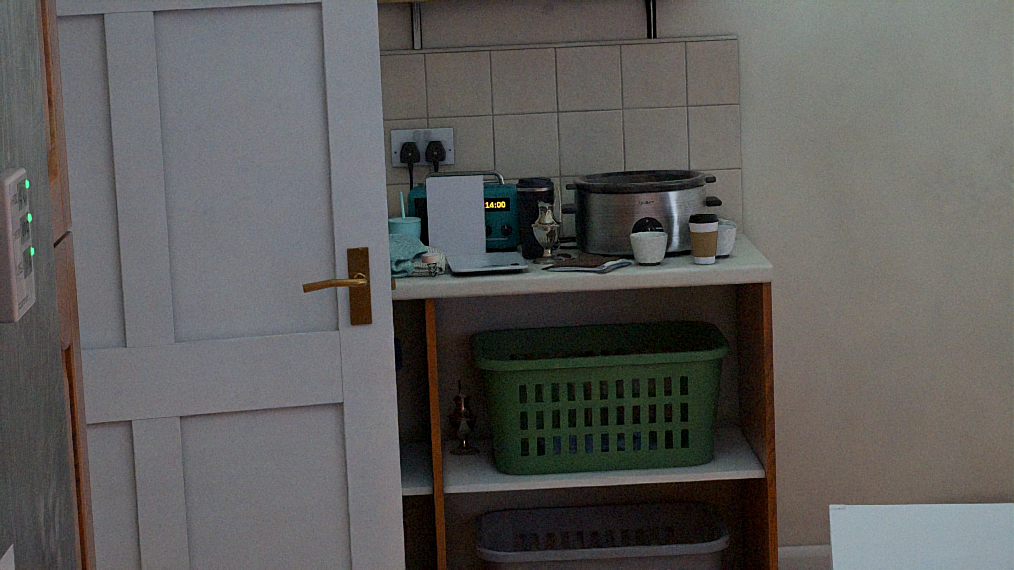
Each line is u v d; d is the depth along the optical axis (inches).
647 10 226.96
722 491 234.64
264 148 183.68
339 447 188.37
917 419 234.16
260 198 184.19
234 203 183.84
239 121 182.99
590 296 231.12
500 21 226.65
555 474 217.73
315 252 185.68
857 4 227.55
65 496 86.49
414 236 221.52
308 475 188.20
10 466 75.76
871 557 136.80
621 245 216.92
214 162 183.06
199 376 184.73
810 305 232.00
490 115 227.80
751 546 228.55
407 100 227.23
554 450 220.87
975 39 228.46
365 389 187.54
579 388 215.94
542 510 232.38
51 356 84.84
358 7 182.99
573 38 227.14
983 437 234.67
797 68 228.32
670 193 216.42
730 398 233.19
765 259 214.24
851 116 229.22
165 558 186.31
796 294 231.78
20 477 77.46
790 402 233.46
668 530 235.08
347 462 188.11
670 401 216.74
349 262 185.58
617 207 216.41
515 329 229.65
